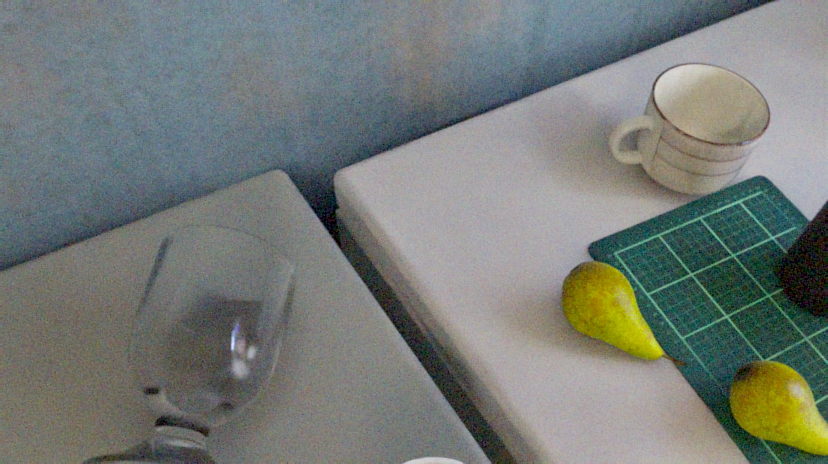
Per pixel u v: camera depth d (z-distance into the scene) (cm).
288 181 56.8
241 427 45.2
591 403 52.2
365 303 51.2
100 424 44.2
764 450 51.4
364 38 60.6
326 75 61.2
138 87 51.8
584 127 68.0
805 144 70.4
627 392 53.0
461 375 58.7
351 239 66.3
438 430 46.6
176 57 51.8
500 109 68.1
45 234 56.9
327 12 56.4
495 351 53.6
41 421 43.9
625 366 54.2
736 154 58.5
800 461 51.3
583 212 62.2
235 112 58.6
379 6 58.9
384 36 61.7
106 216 59.1
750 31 79.6
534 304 56.3
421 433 46.3
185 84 53.9
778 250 62.0
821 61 78.1
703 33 78.4
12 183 51.8
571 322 53.1
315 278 51.8
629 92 71.6
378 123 69.7
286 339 48.9
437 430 46.6
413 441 46.0
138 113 53.5
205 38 52.0
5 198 52.4
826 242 53.2
